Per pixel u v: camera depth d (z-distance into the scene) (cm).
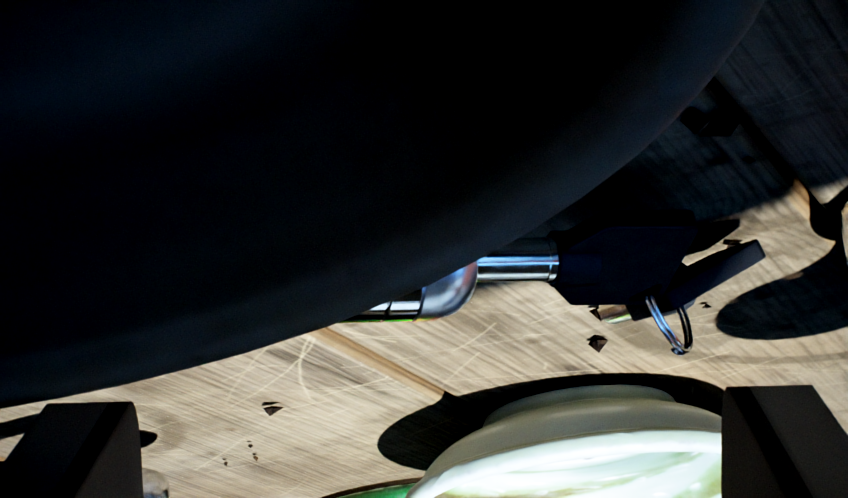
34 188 14.4
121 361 14.0
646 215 37.6
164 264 13.9
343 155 13.2
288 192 13.5
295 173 13.5
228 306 13.7
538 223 12.4
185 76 14.1
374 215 13.0
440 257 12.7
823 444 14.7
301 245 13.4
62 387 14.2
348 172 13.2
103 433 15.6
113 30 14.2
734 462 16.2
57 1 14.3
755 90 36.2
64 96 14.4
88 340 14.1
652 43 10.4
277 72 13.7
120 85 14.3
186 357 13.9
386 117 12.9
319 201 13.3
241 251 13.7
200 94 14.0
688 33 10.1
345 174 13.2
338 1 13.3
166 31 14.1
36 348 14.2
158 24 14.1
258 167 13.7
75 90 14.4
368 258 13.0
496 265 37.5
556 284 38.0
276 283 13.5
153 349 13.9
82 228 14.3
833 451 14.6
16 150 14.5
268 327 13.6
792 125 37.9
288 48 13.6
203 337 13.8
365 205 13.1
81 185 14.3
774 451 14.6
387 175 12.9
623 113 11.0
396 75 12.9
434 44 12.6
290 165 13.5
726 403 16.6
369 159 13.0
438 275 13.0
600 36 11.0
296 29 13.6
